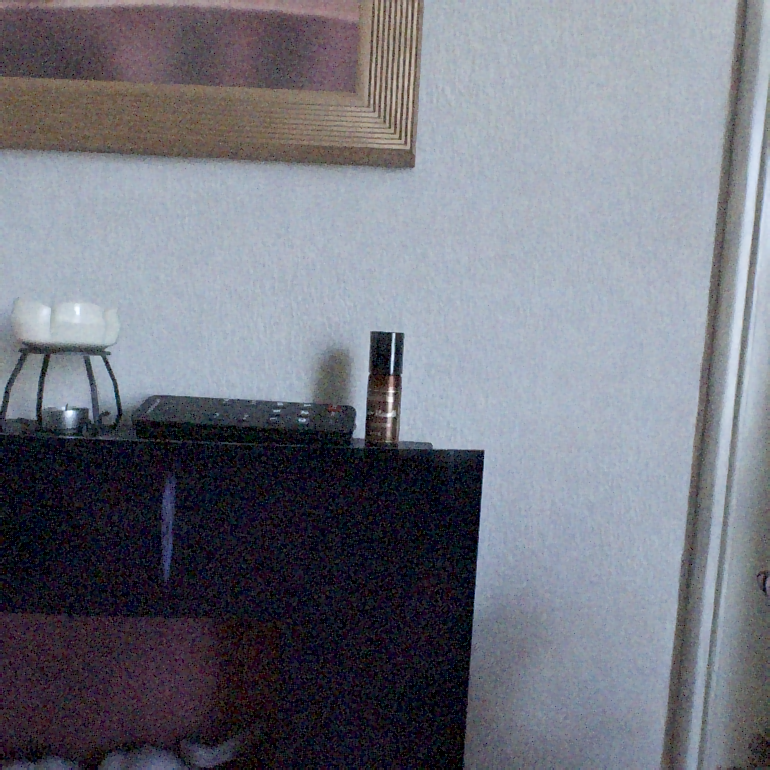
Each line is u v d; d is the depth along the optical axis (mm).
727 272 532
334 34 517
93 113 520
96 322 460
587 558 570
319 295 555
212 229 552
